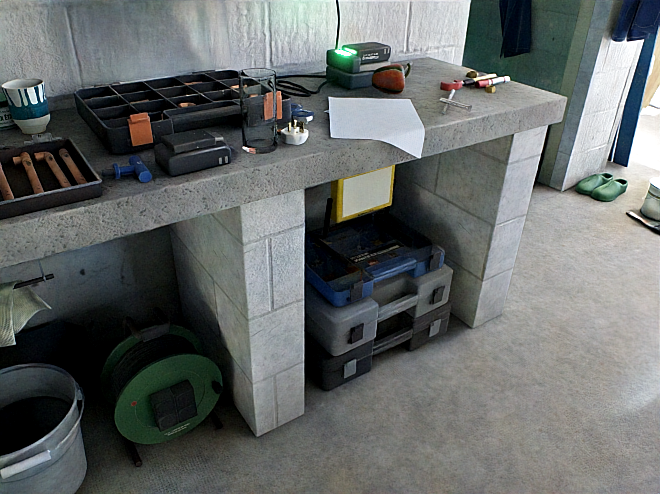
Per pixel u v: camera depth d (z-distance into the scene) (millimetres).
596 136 2713
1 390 1254
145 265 1572
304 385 1570
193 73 1329
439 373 1625
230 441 1395
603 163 2881
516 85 1529
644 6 2204
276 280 1189
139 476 1298
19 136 1088
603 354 1712
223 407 1491
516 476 1324
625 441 1420
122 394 1202
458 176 1664
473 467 1344
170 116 1046
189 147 930
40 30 1155
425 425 1455
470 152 1595
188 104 1168
